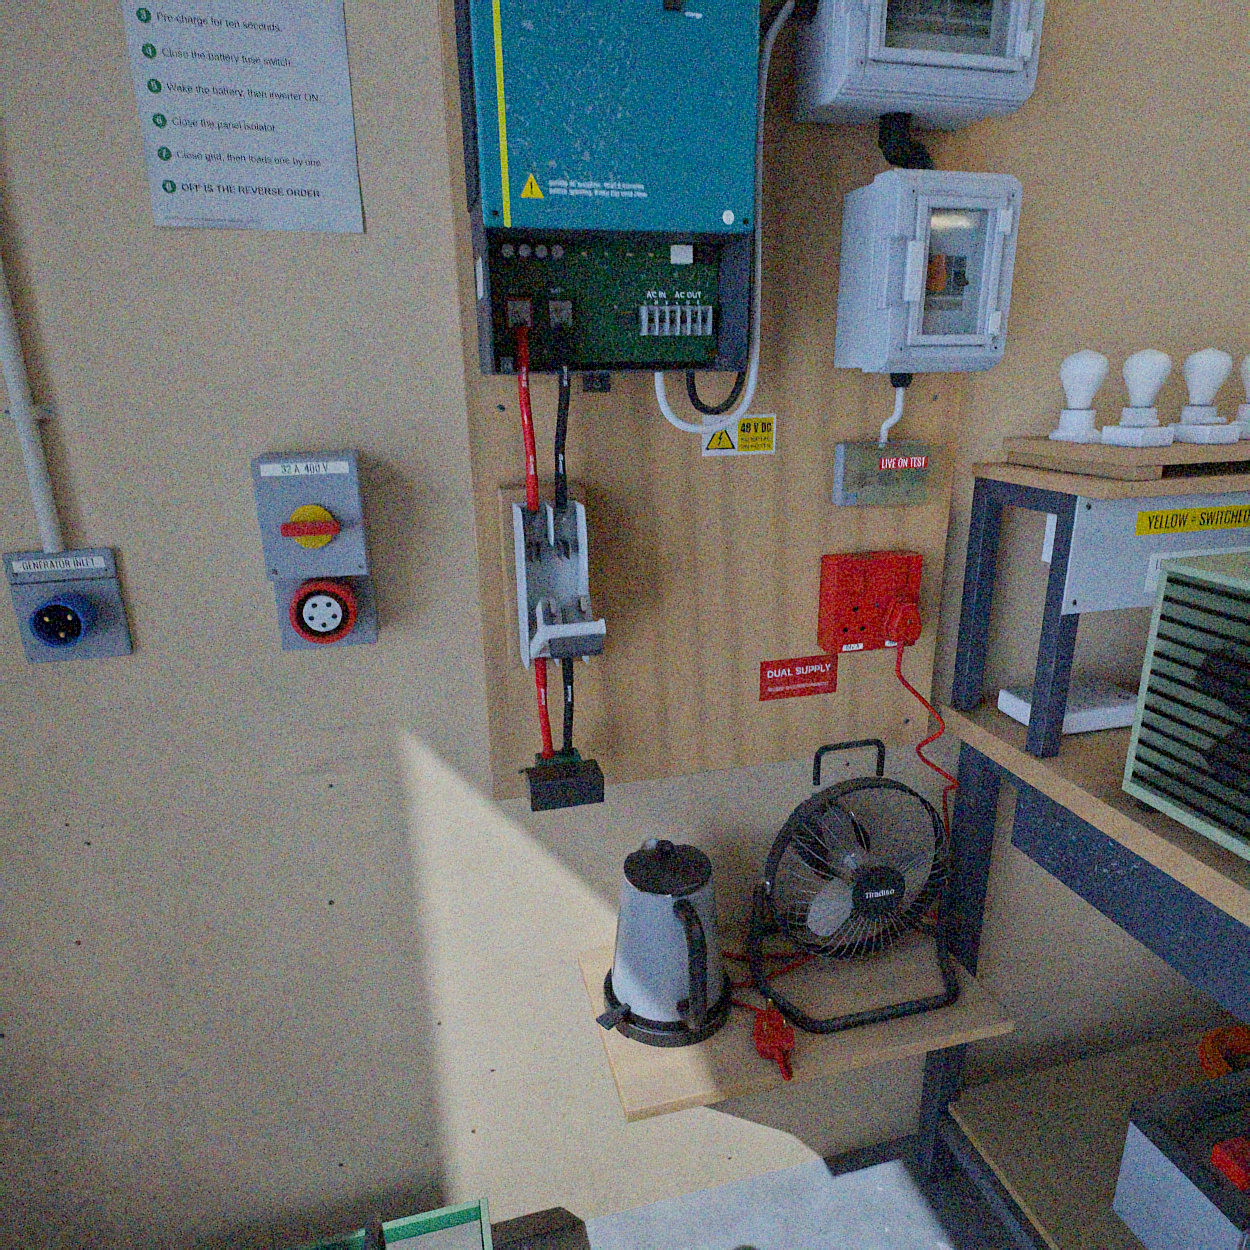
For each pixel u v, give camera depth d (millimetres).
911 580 1146
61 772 1019
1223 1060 1479
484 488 1005
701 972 1017
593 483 1037
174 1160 1208
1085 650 1377
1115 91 1122
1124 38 1104
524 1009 1291
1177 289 1231
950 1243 1402
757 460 1084
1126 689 1345
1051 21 1073
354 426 995
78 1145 1163
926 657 1239
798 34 946
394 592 1062
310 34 876
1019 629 1331
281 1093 1222
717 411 985
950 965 1221
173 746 1045
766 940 1304
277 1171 1258
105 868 1065
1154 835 934
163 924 1105
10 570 936
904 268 938
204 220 897
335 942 1177
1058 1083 1492
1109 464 1011
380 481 1020
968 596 1227
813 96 925
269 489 911
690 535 1089
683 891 1064
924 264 927
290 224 919
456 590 1081
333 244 936
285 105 888
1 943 1058
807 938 1307
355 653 1070
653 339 953
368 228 941
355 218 932
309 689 1068
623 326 940
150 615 995
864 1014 1132
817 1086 1500
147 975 1119
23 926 1059
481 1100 1318
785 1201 1475
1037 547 1296
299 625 956
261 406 963
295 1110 1236
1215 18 1129
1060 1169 1334
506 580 1003
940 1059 1429
